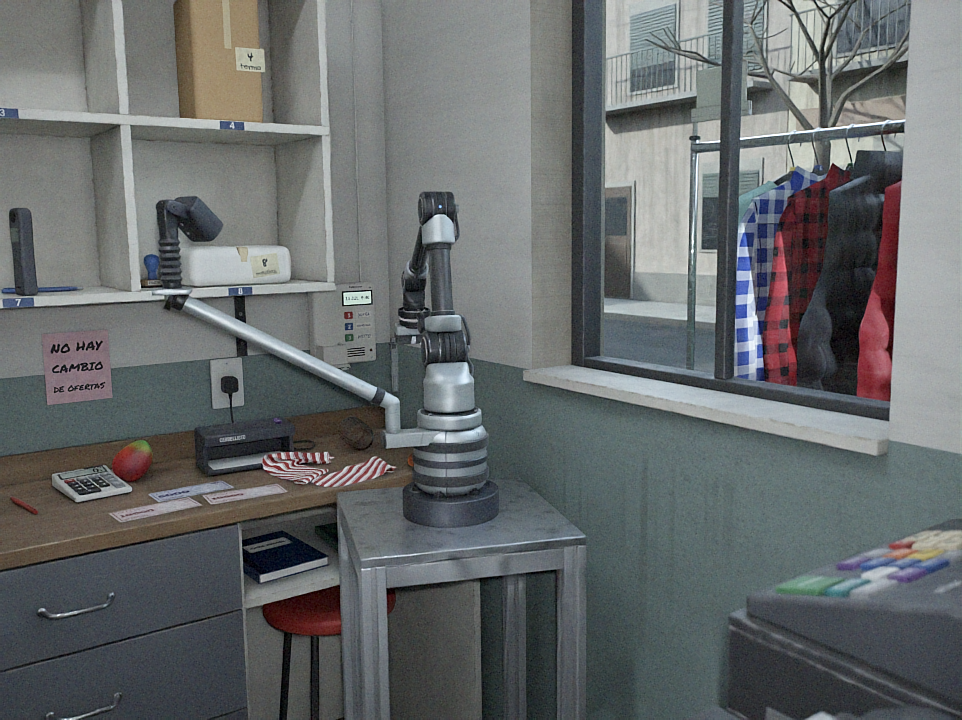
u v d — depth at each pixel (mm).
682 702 1569
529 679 1948
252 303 2105
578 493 1753
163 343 1997
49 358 1864
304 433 2198
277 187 2095
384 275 2298
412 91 2126
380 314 2304
